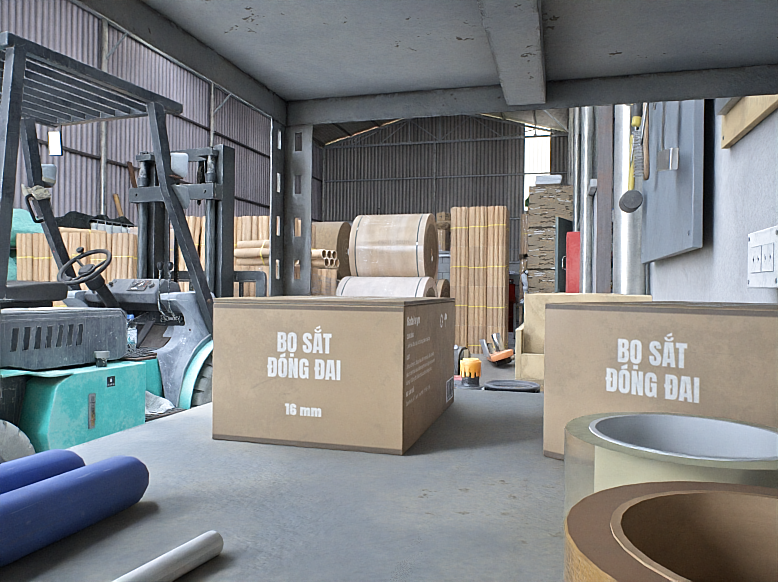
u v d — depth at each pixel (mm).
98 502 272
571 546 150
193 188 4051
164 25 503
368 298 489
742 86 599
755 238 789
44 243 7122
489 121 19334
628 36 532
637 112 1657
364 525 283
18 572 233
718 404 327
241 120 15522
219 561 244
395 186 20154
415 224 8038
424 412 463
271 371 426
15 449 2498
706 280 1200
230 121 15038
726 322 324
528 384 1121
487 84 661
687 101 1197
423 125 19889
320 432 416
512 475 362
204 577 231
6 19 8933
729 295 1036
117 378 2981
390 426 403
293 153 728
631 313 361
